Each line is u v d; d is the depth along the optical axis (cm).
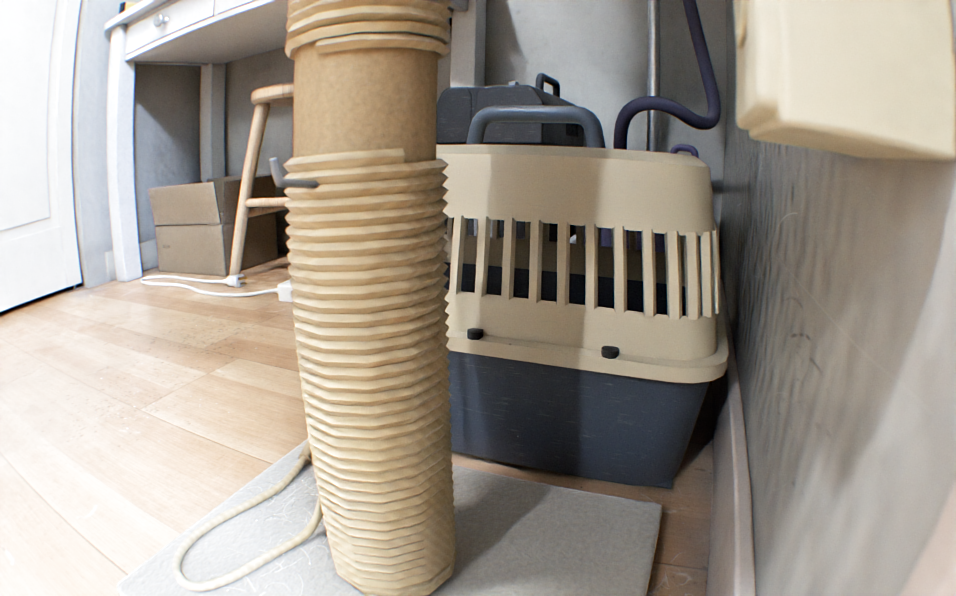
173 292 108.7
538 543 36.4
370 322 24.2
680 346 39.7
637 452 44.2
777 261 33.7
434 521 29.7
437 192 24.8
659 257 65.2
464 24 106.6
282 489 40.5
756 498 29.3
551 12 107.0
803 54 8.9
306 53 21.2
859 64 8.5
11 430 45.8
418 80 22.6
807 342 22.9
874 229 14.4
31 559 28.3
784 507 21.9
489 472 48.9
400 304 24.6
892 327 12.4
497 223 70.4
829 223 20.3
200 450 48.8
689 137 106.5
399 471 27.4
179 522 37.7
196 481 43.7
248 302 100.7
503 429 47.9
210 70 132.8
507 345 43.0
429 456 28.5
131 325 85.9
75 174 105.8
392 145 22.6
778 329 31.1
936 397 9.1
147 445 48.3
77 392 58.0
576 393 43.8
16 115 82.6
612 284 68.7
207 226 119.9
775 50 9.4
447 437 29.8
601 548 35.8
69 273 110.2
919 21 7.6
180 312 94.0
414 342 25.6
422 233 24.8
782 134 12.0
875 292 14.1
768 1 9.0
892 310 12.5
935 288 9.7
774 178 36.5
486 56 115.2
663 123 107.4
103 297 105.5
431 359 26.8
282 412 58.1
